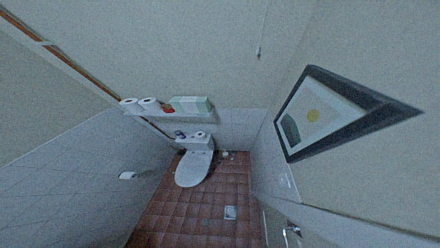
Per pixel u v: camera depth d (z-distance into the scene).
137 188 1.104
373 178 0.180
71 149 0.648
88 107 0.715
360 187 0.198
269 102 0.753
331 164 0.260
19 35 0.459
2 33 0.447
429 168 0.128
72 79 0.640
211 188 1.376
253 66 0.533
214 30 0.415
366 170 0.190
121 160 0.935
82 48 0.494
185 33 0.427
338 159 0.243
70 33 0.444
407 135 0.146
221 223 1.122
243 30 0.411
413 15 0.147
